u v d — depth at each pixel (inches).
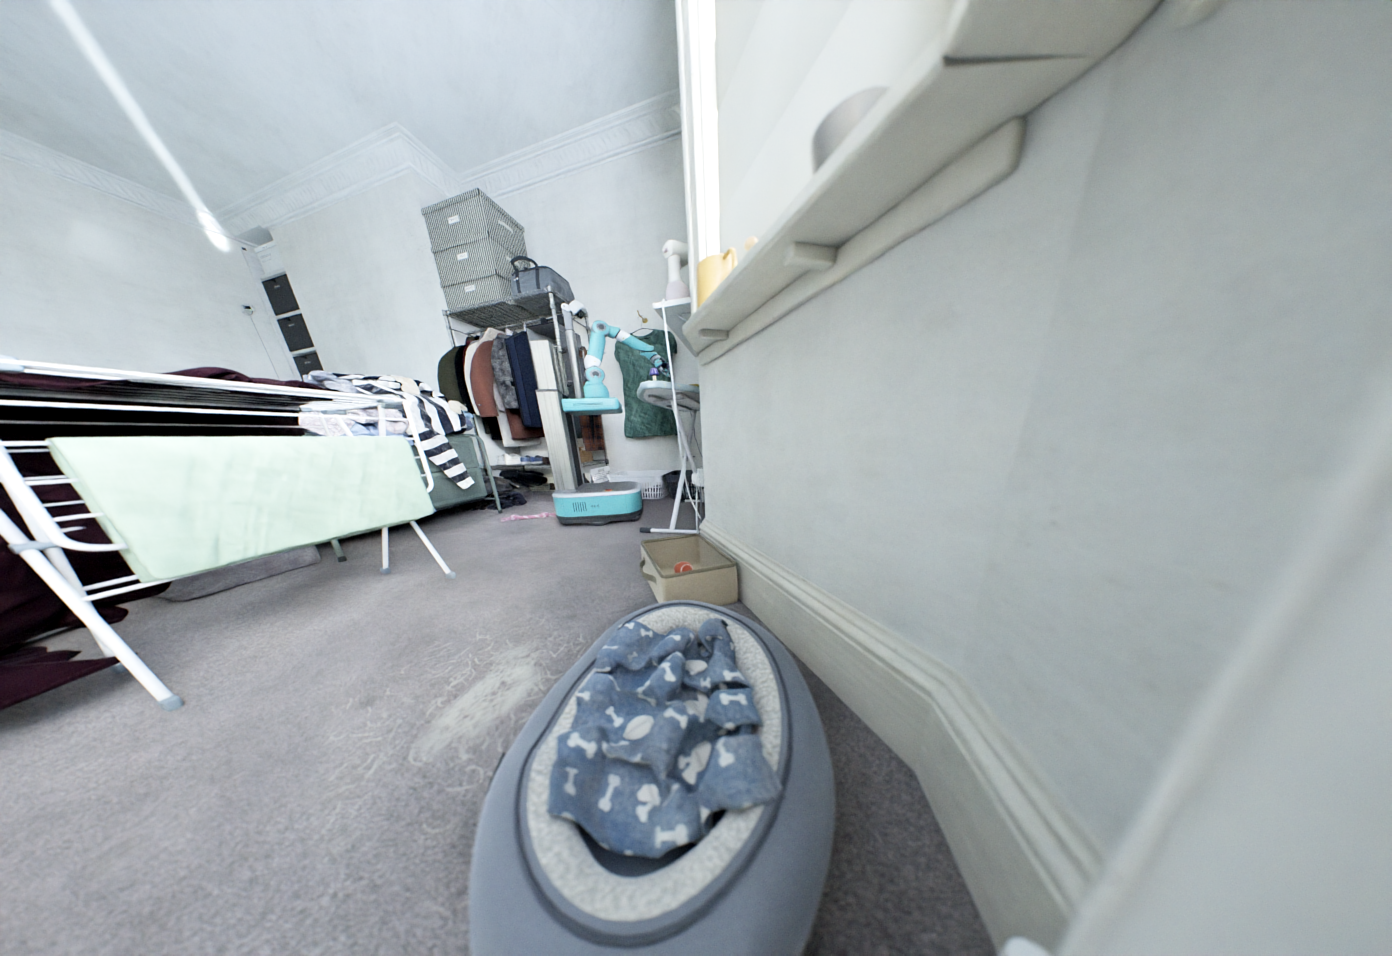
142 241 84.72
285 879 12.57
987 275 10.58
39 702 22.64
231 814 14.96
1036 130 9.06
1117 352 7.60
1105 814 7.77
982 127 9.39
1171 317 6.61
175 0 48.89
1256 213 5.48
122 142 70.14
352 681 23.30
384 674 23.88
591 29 54.58
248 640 29.14
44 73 57.21
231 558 22.16
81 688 23.87
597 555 46.84
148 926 11.47
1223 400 5.85
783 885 9.40
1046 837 8.69
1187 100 6.39
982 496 11.70
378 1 50.00
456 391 83.38
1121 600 7.47
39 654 21.10
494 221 76.78
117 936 11.26
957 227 11.15
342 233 88.31
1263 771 2.10
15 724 20.79
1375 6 4.43
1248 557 5.54
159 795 15.96
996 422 10.97
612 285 85.83
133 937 11.22
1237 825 2.21
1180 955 2.50
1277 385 5.24
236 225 95.40
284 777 16.57
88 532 25.04
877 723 17.26
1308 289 4.95
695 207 28.36
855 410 16.40
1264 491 5.37
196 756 17.96
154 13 50.20
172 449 20.06
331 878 12.54
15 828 14.78
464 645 26.94
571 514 61.08
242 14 50.77
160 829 14.48
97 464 17.74
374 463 30.43
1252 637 2.06
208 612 34.83
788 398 21.35
